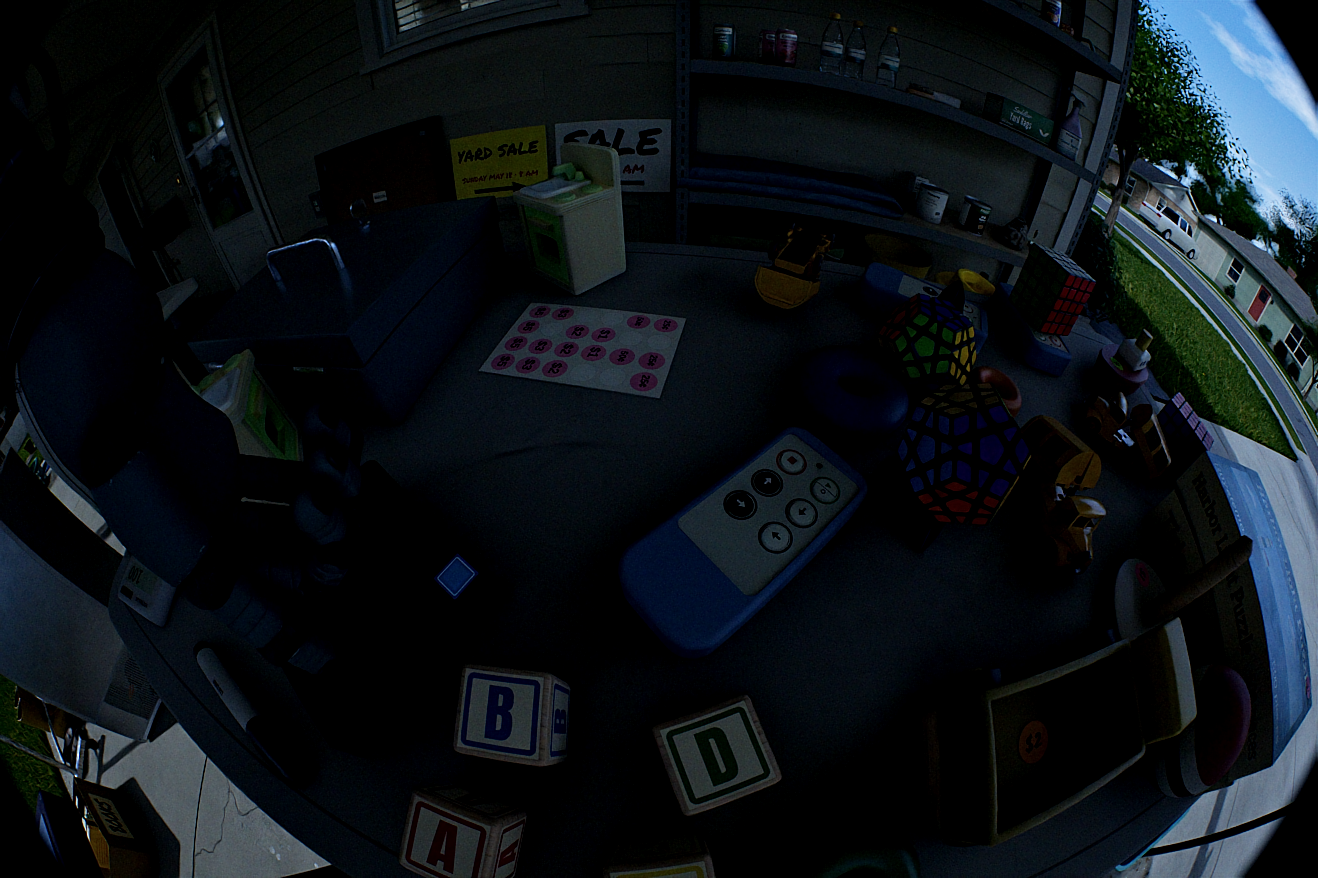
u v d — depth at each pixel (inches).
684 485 9.93
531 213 14.14
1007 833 2.65
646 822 5.30
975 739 3.98
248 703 5.32
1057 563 7.20
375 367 9.83
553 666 7.24
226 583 2.85
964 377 10.37
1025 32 23.85
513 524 9.28
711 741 5.11
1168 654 2.96
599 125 52.92
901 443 8.40
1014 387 10.78
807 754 5.98
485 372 12.66
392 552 7.31
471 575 7.09
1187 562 5.57
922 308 10.18
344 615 6.35
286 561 4.04
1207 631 3.89
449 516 9.39
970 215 43.12
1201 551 5.06
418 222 13.08
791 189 44.54
